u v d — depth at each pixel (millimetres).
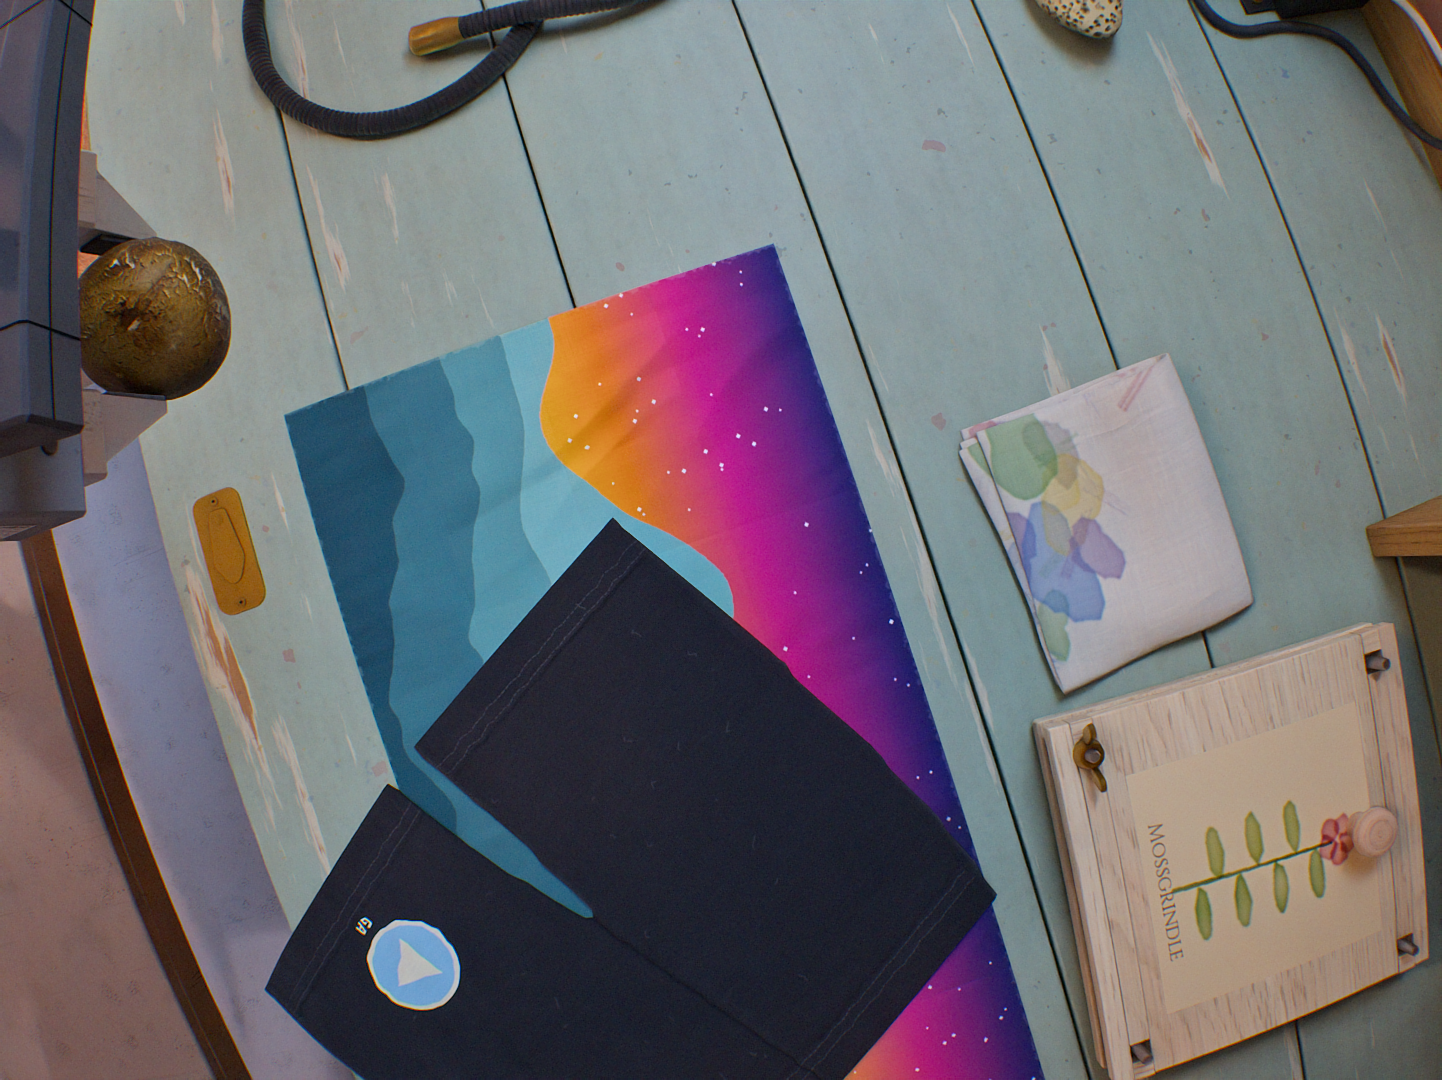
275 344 558
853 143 563
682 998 543
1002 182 562
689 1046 542
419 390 557
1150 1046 511
